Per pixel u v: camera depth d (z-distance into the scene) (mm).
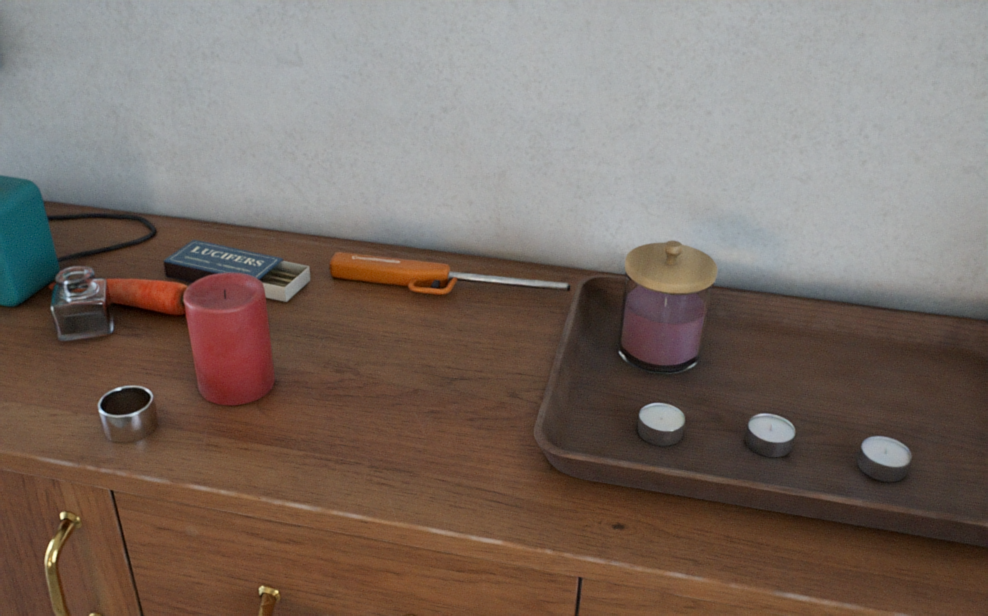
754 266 1029
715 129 962
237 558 807
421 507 740
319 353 918
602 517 735
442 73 997
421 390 870
